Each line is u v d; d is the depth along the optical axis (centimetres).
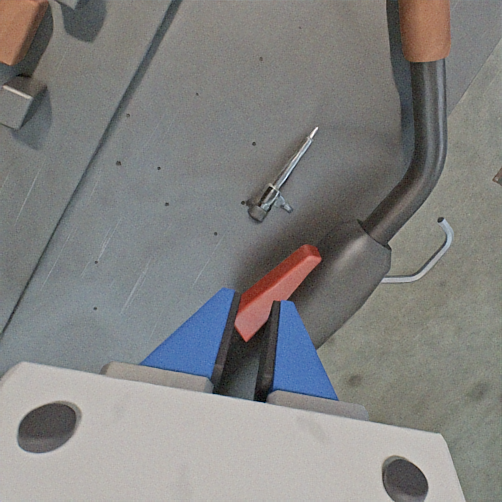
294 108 21.0
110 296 22.0
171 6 18.0
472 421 178.7
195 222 21.8
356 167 23.1
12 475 5.1
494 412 180.6
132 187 20.3
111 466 5.5
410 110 22.7
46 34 16.5
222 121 20.3
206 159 20.8
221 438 6.2
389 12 20.6
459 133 126.2
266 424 6.7
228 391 22.7
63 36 16.7
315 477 6.1
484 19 22.0
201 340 10.1
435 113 20.6
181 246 22.0
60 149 18.1
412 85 20.5
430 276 143.4
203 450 6.0
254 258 23.4
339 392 151.7
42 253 19.5
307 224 23.6
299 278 22.1
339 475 6.2
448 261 143.2
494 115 127.2
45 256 20.4
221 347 10.3
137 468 5.5
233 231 22.5
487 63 120.4
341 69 20.9
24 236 19.0
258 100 20.4
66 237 20.3
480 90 122.9
